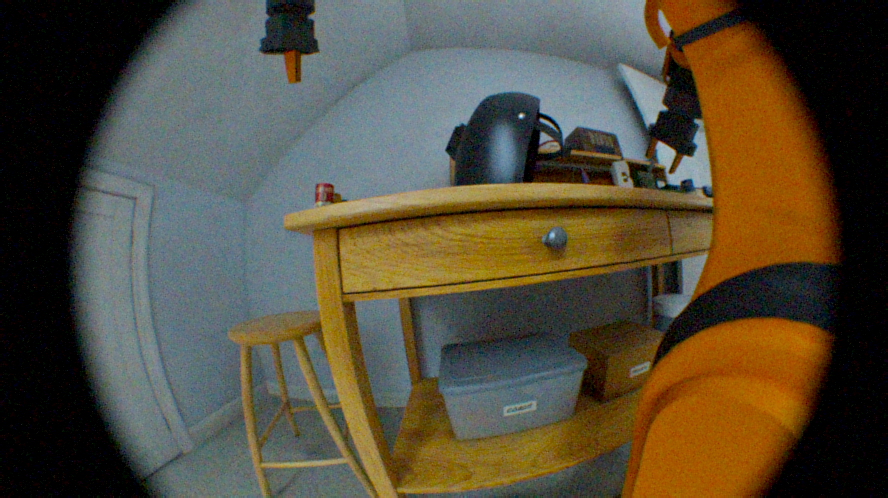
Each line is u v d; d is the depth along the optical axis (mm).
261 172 813
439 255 291
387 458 301
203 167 492
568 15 597
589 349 563
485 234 293
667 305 574
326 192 291
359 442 276
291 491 308
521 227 295
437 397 659
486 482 298
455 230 292
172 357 345
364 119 879
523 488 376
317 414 735
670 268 923
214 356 556
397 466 352
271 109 607
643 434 58
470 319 881
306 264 861
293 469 396
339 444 380
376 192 876
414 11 620
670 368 53
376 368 864
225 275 705
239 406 595
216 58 247
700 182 811
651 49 630
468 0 576
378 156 879
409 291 291
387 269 288
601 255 299
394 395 854
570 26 668
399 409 831
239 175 700
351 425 277
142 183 240
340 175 872
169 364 323
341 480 404
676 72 160
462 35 809
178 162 367
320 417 716
